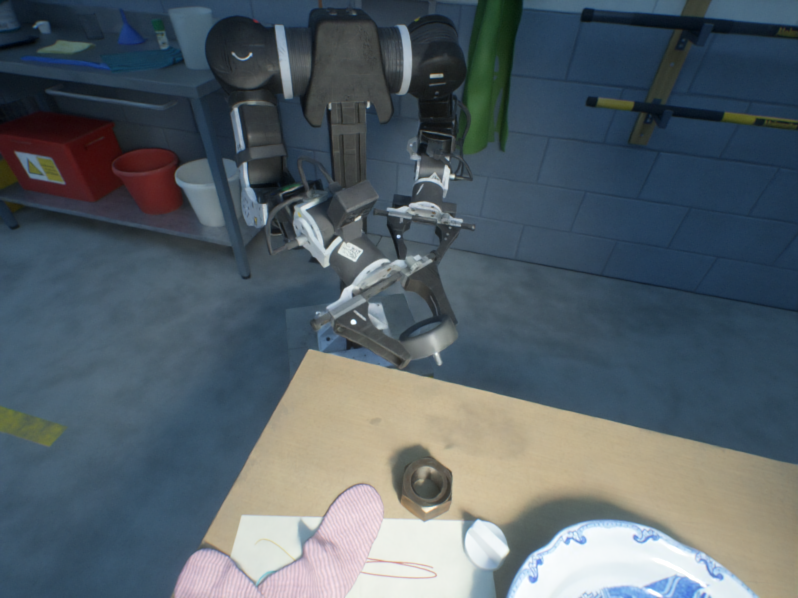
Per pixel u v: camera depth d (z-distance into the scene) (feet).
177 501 4.121
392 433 1.927
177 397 5.005
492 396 2.100
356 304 1.441
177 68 5.146
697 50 4.858
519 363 5.603
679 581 1.413
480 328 6.065
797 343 6.087
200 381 5.189
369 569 1.517
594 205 6.355
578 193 6.299
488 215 6.927
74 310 6.019
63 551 3.763
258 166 2.152
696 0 4.532
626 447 1.919
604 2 4.798
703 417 5.081
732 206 5.855
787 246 6.021
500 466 1.828
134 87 4.843
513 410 2.044
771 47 4.676
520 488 1.760
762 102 5.023
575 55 5.196
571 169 6.103
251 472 1.766
